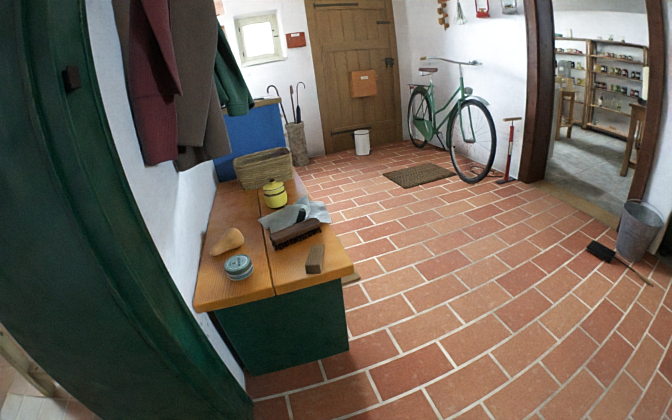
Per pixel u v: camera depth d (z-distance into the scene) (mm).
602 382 521
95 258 331
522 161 1923
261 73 2724
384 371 856
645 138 826
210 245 899
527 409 581
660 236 816
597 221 1304
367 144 3034
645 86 1235
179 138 637
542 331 816
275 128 1498
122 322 403
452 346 887
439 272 1259
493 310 984
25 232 283
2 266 282
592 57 2867
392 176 2392
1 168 232
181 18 560
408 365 859
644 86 1252
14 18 155
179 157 748
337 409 753
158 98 511
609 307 765
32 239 292
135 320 396
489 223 1547
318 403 780
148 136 518
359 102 3106
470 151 2580
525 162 1893
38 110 226
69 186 288
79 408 687
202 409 579
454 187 2063
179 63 590
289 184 1304
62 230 307
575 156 2385
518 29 1510
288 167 1337
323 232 881
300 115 2887
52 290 336
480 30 1886
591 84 3212
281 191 1051
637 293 740
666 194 750
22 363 609
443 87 2684
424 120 2651
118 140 439
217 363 630
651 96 703
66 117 253
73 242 320
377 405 746
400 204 1935
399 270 1324
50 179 273
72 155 274
